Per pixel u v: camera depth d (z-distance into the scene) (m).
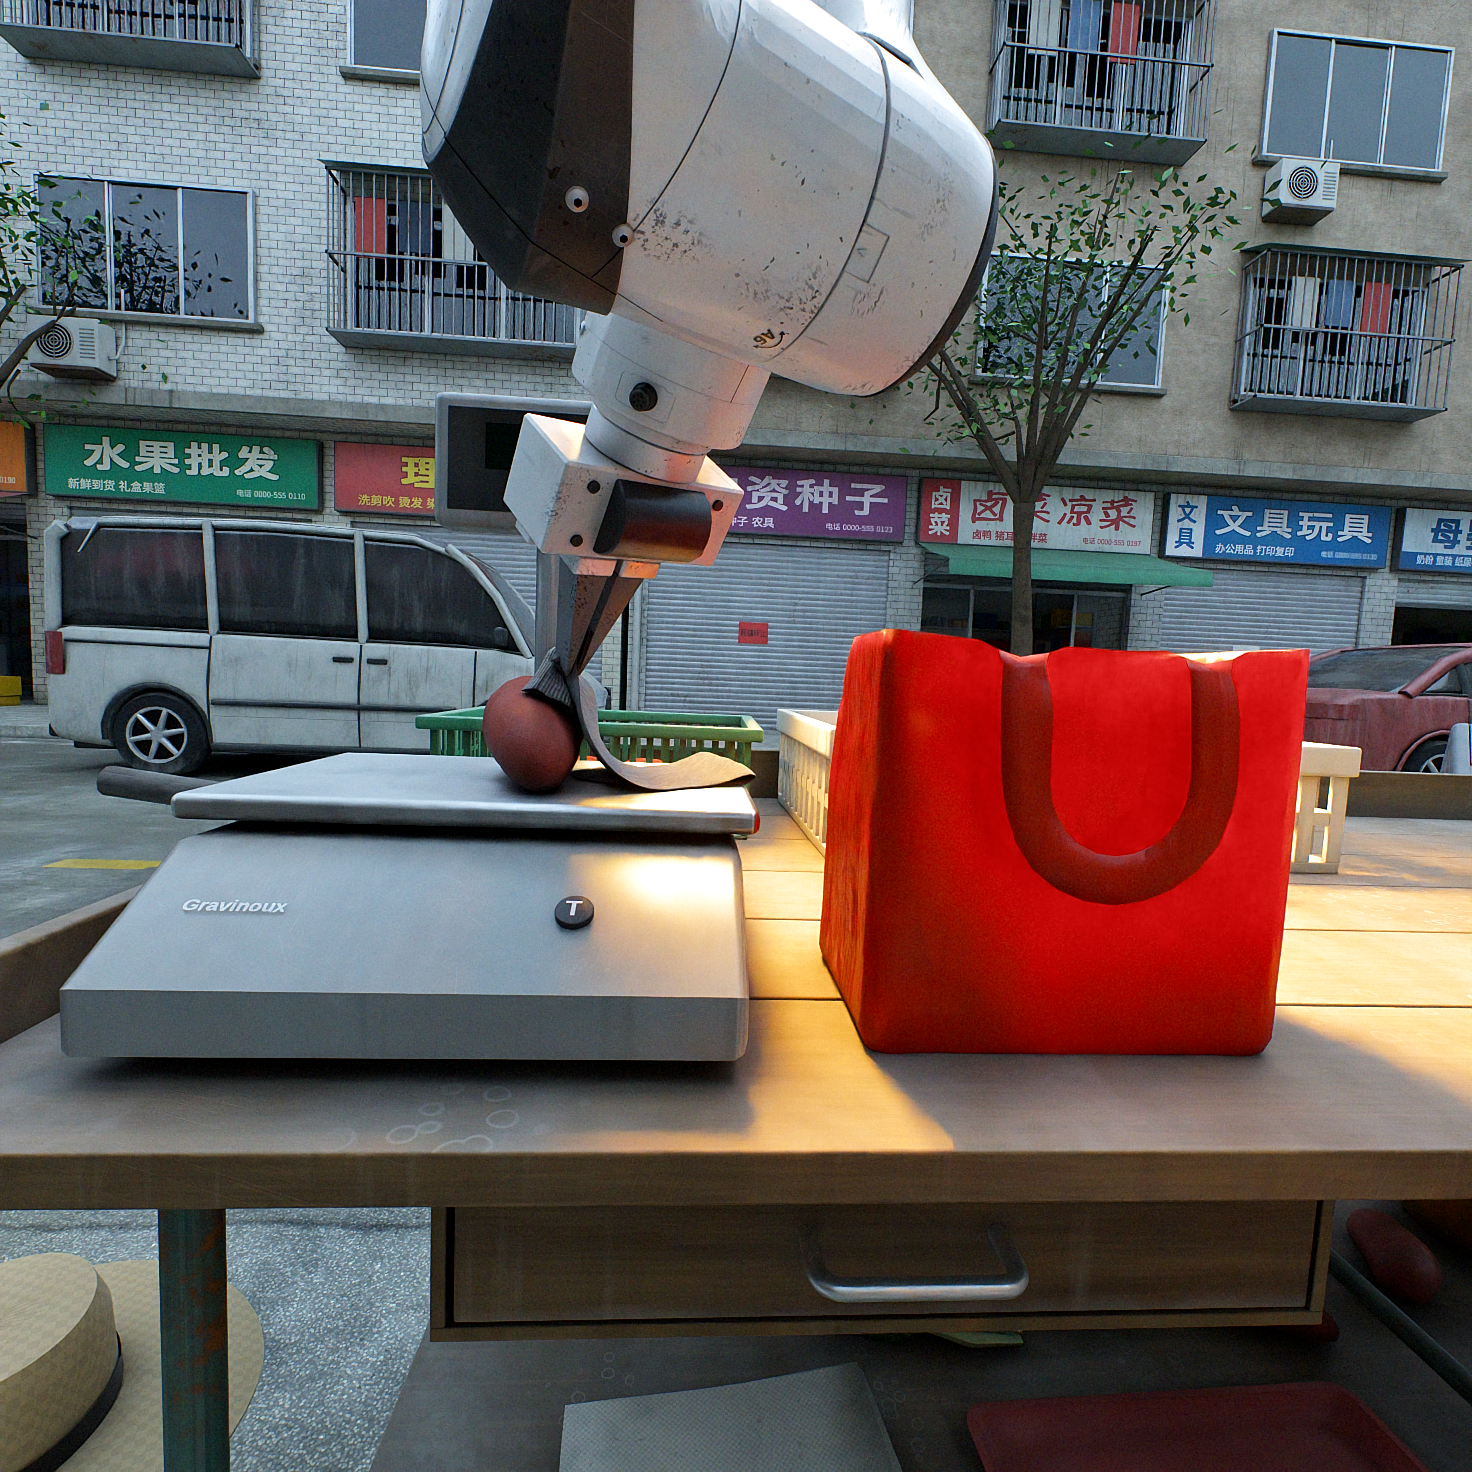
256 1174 0.272
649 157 0.193
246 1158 0.271
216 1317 0.353
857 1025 0.380
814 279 0.229
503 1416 0.679
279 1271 1.141
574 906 0.353
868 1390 0.670
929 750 0.349
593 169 0.190
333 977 0.318
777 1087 0.329
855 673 0.417
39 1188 0.267
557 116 0.180
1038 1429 0.680
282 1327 1.046
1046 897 0.358
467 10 0.180
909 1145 0.292
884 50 0.225
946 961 0.361
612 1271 0.387
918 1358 0.756
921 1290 0.356
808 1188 0.287
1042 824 0.335
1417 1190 0.305
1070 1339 0.785
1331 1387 0.719
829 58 0.206
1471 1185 0.307
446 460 0.576
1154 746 0.362
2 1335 0.624
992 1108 0.320
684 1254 0.389
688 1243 0.389
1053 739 0.358
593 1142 0.286
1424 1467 0.648
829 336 0.248
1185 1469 0.658
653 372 0.326
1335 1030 0.410
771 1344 0.764
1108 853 0.359
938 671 0.348
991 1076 0.346
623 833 0.428
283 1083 0.316
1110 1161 0.295
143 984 0.309
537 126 0.182
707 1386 0.716
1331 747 0.759
